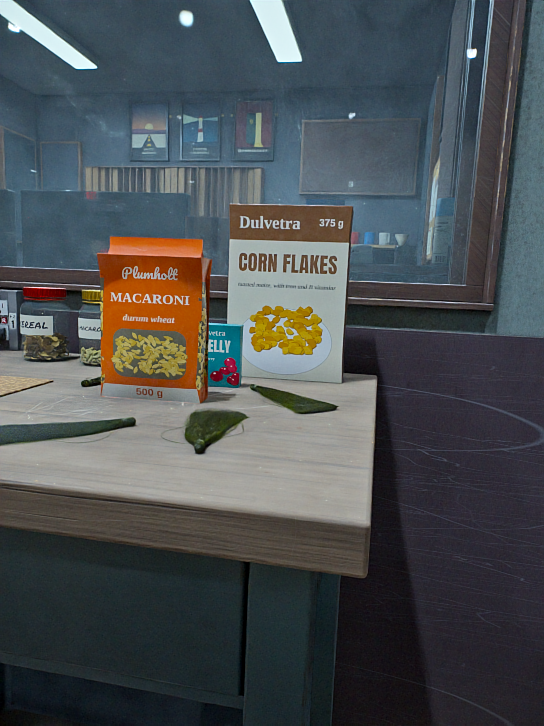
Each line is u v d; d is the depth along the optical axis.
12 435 0.481
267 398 0.703
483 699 0.987
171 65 3.929
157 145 4.565
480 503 0.938
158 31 3.402
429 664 0.998
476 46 1.084
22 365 0.876
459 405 0.922
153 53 3.736
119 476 0.408
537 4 0.821
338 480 0.418
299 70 3.918
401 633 1.001
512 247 0.875
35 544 0.445
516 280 0.880
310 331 0.828
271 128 4.360
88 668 0.457
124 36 3.495
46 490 0.389
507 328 0.893
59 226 1.596
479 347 0.903
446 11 3.017
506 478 0.924
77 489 0.384
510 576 0.946
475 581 0.959
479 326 0.902
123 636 0.440
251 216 0.818
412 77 3.964
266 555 0.362
